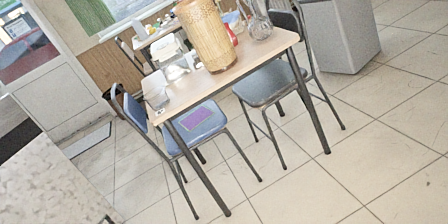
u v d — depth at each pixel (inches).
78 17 133.85
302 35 66.47
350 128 76.83
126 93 71.79
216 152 94.14
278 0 144.40
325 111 86.53
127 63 150.18
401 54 91.95
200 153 90.62
